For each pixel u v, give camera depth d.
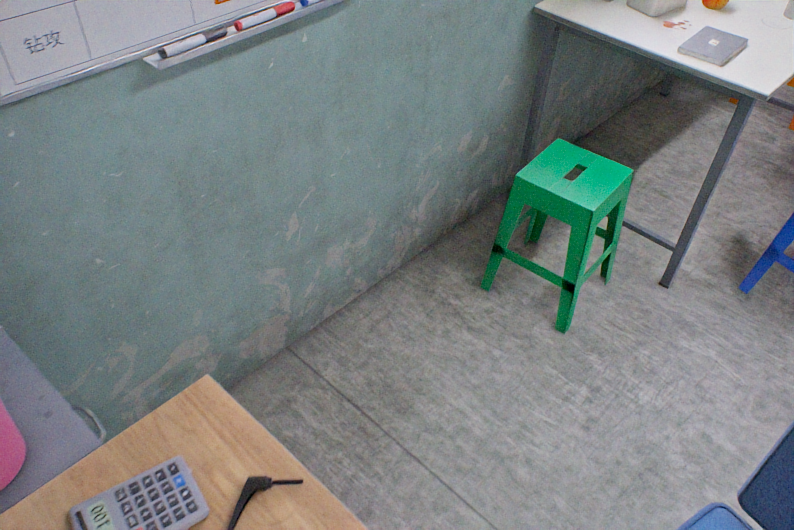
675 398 1.991
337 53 1.598
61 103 1.181
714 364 2.086
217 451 0.994
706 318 2.217
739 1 2.141
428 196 2.232
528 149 2.418
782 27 2.022
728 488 1.801
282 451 0.998
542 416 1.925
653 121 3.034
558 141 2.094
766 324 2.210
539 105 2.295
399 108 1.878
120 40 1.184
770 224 2.563
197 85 1.359
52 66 1.124
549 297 2.252
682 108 3.118
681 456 1.859
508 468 1.808
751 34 1.986
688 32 1.985
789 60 1.883
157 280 1.542
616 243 2.194
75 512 0.905
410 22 1.734
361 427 1.875
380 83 1.765
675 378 2.041
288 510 0.936
